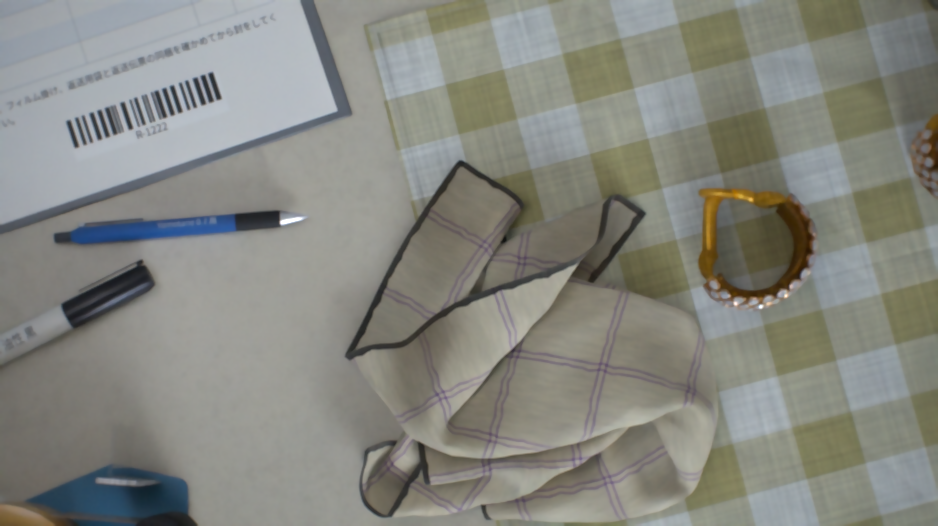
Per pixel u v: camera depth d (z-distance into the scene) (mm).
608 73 1080
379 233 1074
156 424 1064
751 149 1077
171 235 1066
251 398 1065
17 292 1070
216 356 1067
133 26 1080
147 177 1073
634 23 1083
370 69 1082
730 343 1067
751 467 1060
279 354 1067
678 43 1082
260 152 1078
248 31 1080
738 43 1082
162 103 1076
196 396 1065
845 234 1072
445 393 1035
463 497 1052
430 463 1048
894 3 1084
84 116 1075
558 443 1035
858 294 1069
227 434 1063
